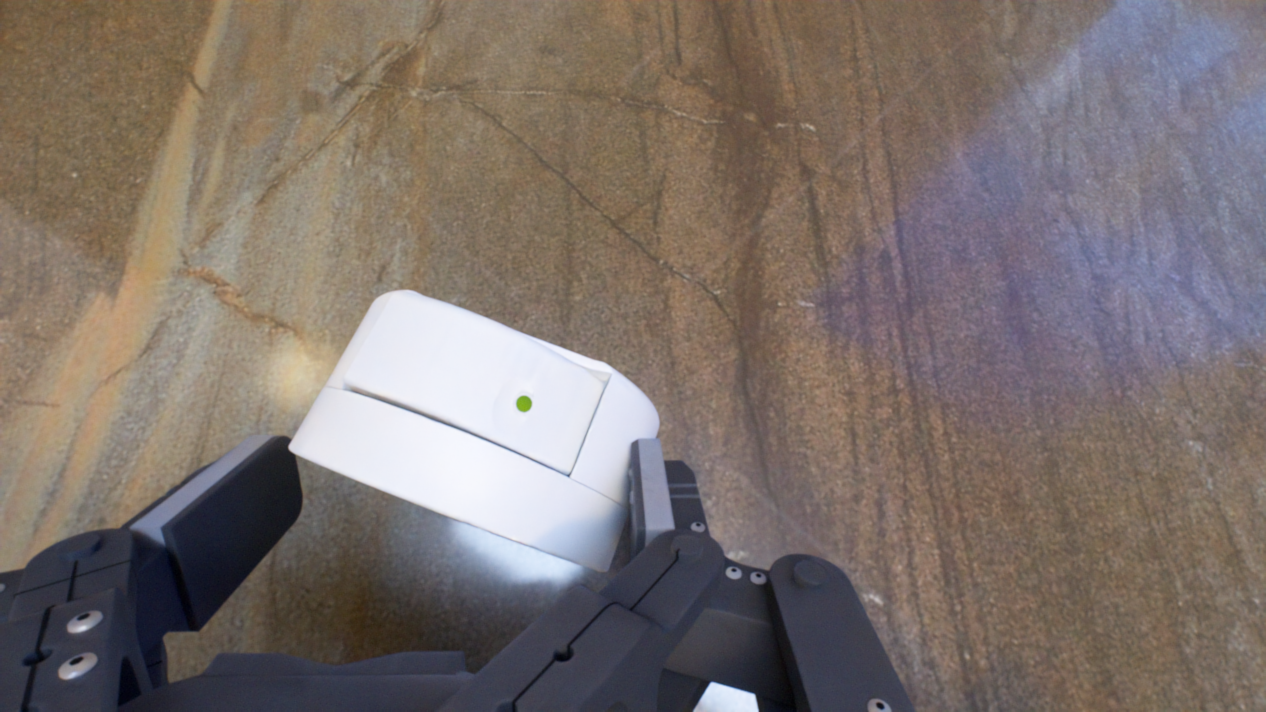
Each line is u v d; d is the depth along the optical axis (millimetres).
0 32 224
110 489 174
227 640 164
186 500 103
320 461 108
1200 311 223
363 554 173
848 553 184
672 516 102
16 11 228
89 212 203
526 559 176
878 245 222
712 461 190
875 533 186
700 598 83
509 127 227
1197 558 191
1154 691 177
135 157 211
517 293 204
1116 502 195
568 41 243
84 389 183
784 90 243
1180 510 196
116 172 208
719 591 90
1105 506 195
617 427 123
